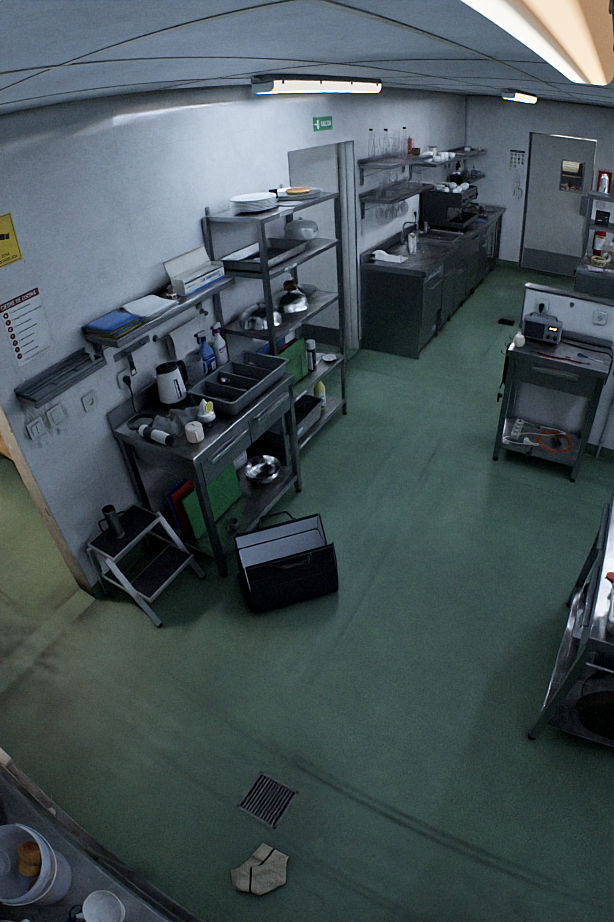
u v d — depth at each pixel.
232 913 1.524
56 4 0.426
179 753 2.102
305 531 2.934
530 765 1.947
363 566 2.977
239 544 2.817
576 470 3.358
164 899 1.455
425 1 0.618
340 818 1.846
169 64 1.223
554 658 2.374
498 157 6.447
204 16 0.654
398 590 2.820
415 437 3.957
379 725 2.188
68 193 2.004
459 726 2.147
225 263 2.947
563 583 2.748
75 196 2.041
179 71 1.456
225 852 1.734
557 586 2.737
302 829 1.814
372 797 1.913
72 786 1.939
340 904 1.549
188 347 2.904
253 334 3.133
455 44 1.082
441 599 2.747
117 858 1.592
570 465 3.366
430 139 5.416
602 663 1.613
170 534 2.837
